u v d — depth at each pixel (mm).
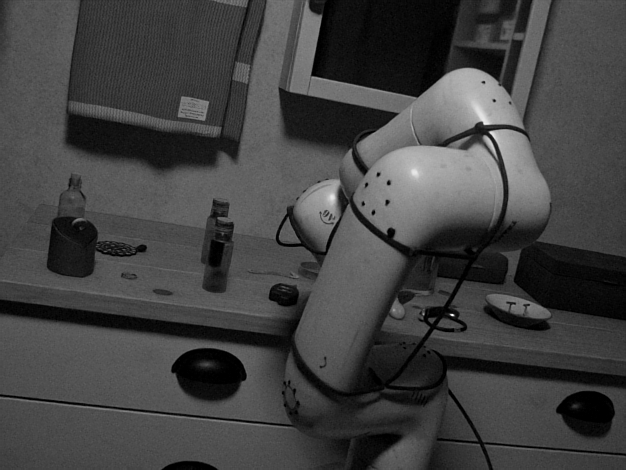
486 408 1133
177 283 1060
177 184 1367
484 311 1235
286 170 1398
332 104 1384
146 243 1220
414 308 1174
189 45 1219
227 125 1320
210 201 1386
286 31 1338
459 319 1147
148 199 1364
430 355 717
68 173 1327
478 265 1398
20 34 1258
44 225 1203
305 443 1091
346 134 1403
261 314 1009
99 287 980
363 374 656
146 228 1309
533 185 615
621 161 1521
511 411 1142
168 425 1045
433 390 699
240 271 1177
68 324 984
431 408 699
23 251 1056
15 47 1261
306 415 641
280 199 1409
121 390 1020
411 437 703
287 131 1381
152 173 1354
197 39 1227
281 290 1074
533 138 1473
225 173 1379
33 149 1306
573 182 1512
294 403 649
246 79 1293
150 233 1284
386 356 688
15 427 1005
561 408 1155
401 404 675
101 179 1340
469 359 1107
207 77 1249
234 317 1001
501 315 1184
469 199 569
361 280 579
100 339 997
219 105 1270
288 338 1046
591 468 1197
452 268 1391
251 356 1042
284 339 1045
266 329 1014
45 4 1254
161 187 1363
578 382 1152
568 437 1174
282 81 1320
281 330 1018
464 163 579
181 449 1057
